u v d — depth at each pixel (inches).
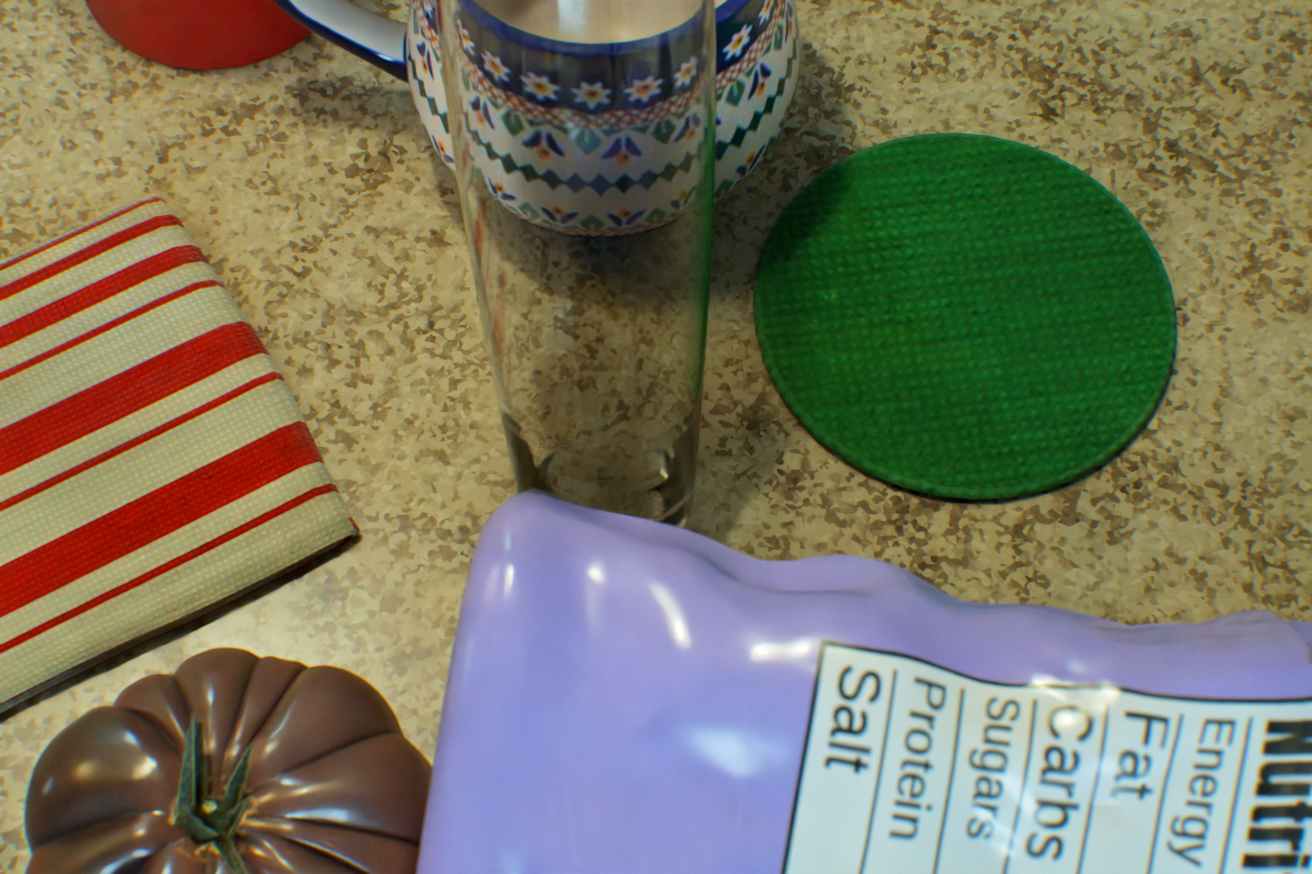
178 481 21.86
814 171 24.10
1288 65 24.82
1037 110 24.51
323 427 22.58
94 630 21.12
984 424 22.50
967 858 16.28
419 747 20.98
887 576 17.13
